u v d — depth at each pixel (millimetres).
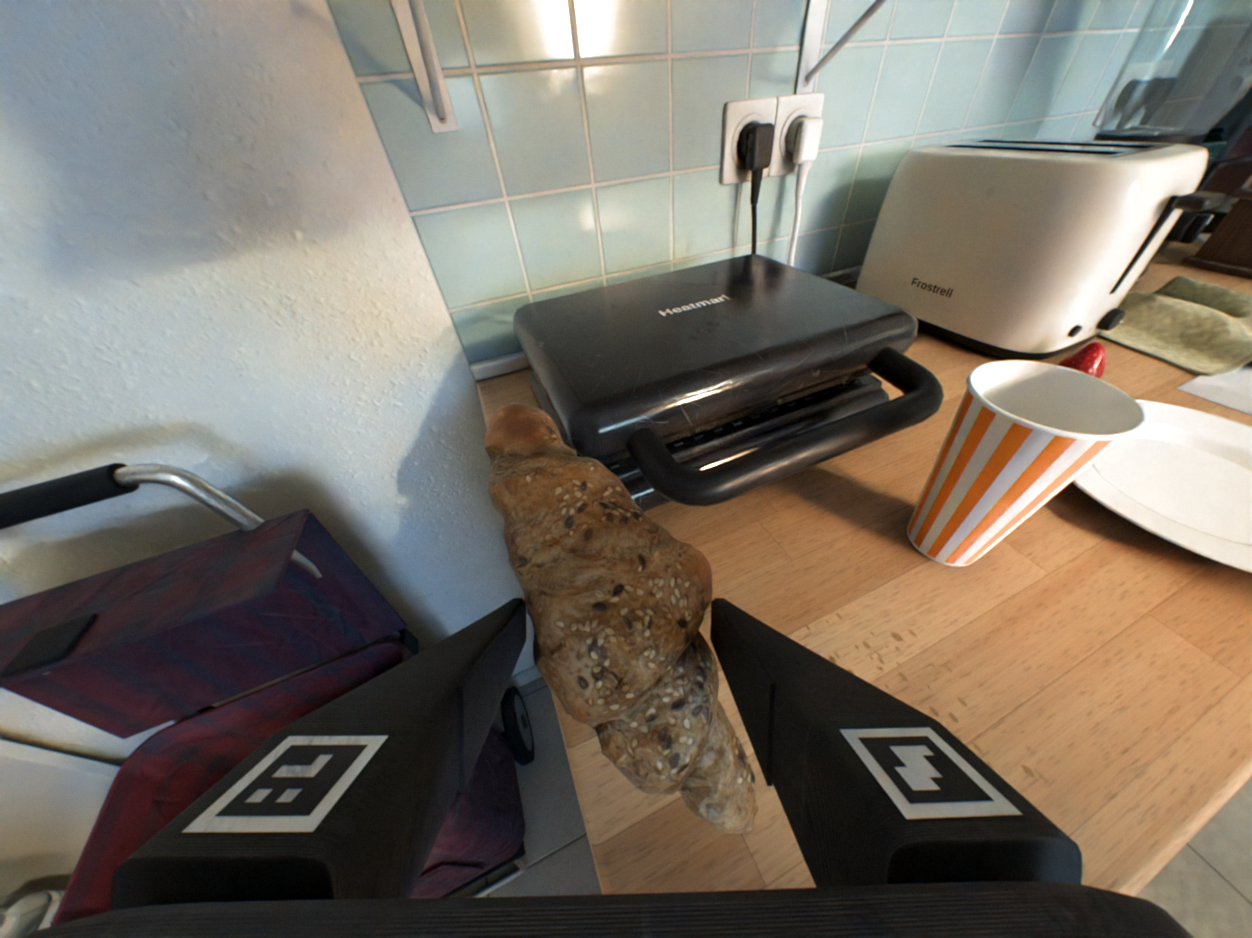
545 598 118
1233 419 359
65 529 440
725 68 429
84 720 441
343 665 542
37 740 588
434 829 72
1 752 537
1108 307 427
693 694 118
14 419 369
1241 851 751
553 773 934
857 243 645
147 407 405
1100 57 614
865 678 226
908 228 495
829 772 62
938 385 272
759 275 388
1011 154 397
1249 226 564
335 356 446
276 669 507
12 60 262
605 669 110
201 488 364
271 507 520
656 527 130
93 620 327
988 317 448
